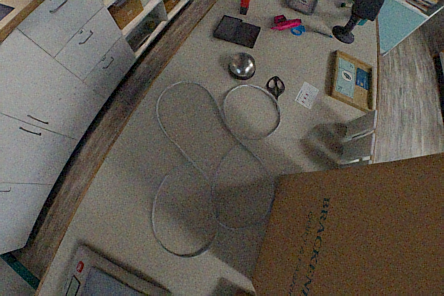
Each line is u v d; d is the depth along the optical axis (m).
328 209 0.170
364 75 0.438
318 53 0.461
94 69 1.074
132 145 0.368
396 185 0.102
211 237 0.320
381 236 0.099
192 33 0.468
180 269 0.301
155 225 0.323
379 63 0.465
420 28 1.965
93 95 1.147
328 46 0.473
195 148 0.370
